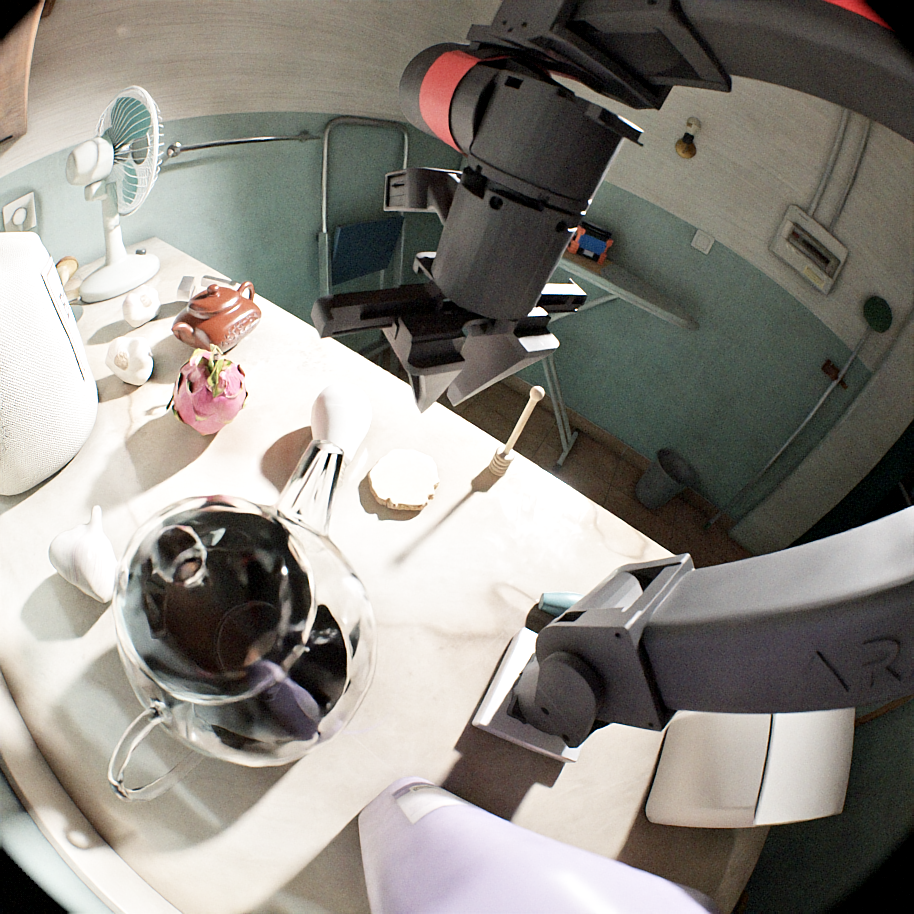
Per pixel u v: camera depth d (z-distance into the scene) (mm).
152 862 67
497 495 369
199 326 357
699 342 1400
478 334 191
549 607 282
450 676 241
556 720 156
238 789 143
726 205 1020
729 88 66
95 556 174
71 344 220
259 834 124
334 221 1162
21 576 159
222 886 79
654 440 1774
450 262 156
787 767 102
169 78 372
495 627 275
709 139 896
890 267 634
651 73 83
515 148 107
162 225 645
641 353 1589
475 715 222
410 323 163
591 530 366
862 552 64
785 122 639
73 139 285
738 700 85
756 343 1238
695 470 1714
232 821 124
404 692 225
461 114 114
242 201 809
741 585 104
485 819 77
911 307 624
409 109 141
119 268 446
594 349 1713
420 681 234
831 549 80
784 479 1417
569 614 163
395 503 321
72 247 453
